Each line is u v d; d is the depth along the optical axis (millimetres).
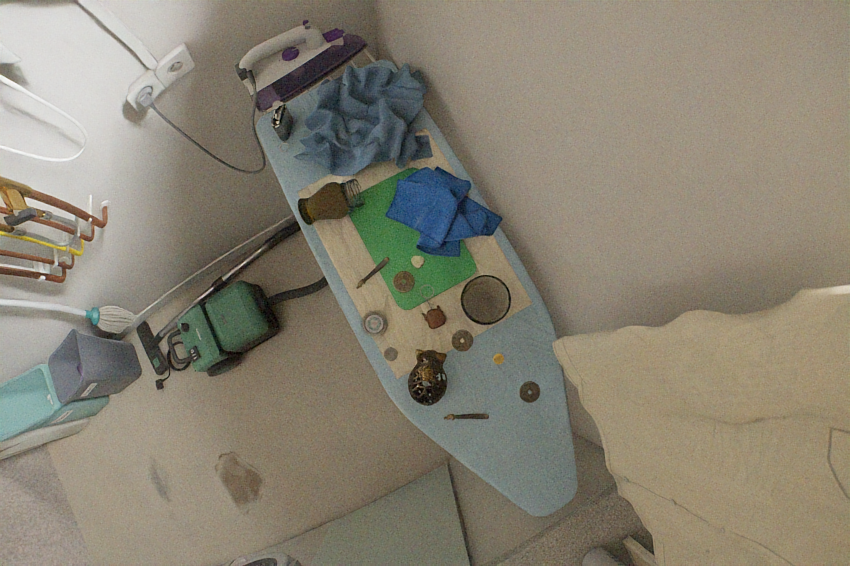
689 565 339
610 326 562
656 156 305
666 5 169
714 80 188
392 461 1459
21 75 367
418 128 695
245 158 1000
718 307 320
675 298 382
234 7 477
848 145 121
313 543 1210
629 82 280
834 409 98
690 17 157
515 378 650
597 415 466
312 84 705
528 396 646
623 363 308
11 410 933
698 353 200
